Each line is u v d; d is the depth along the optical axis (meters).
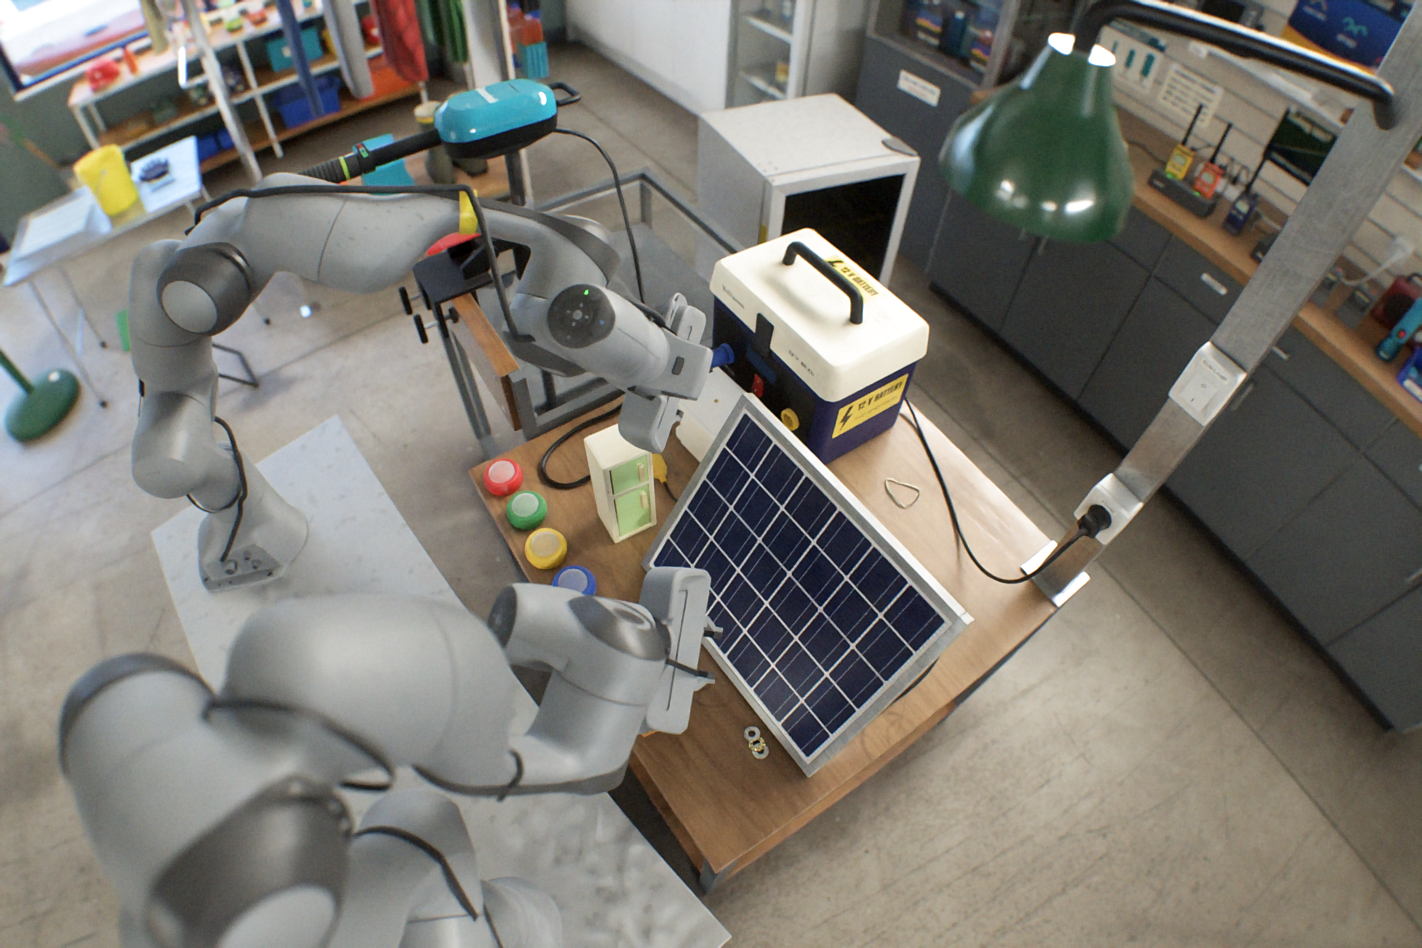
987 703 1.809
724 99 3.192
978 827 1.612
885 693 0.839
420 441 2.270
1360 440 1.475
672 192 1.735
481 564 2.012
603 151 1.239
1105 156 0.405
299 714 0.306
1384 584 1.534
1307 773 1.646
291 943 0.255
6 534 1.958
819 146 1.845
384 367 2.467
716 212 2.086
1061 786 1.668
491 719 0.431
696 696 1.008
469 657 0.412
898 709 1.002
